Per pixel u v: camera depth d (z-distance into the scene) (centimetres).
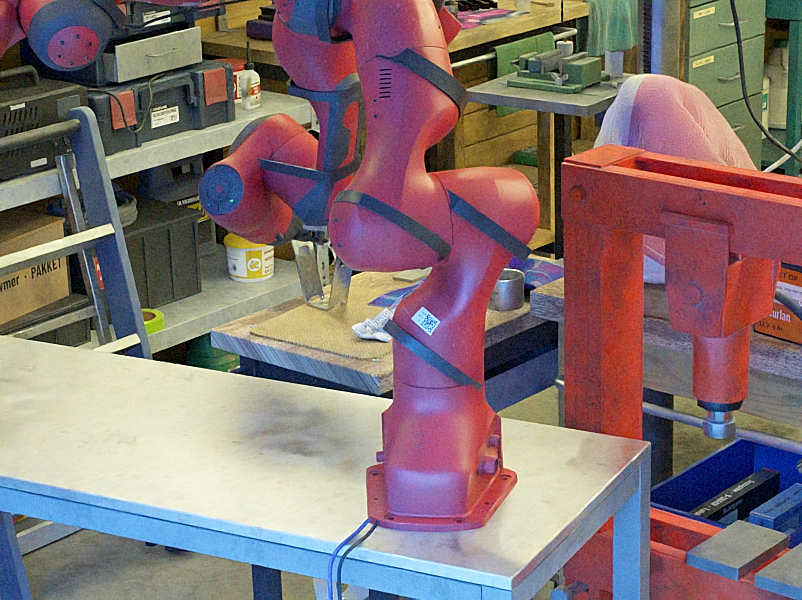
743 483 345.3
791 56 622.1
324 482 251.1
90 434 268.1
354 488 249.1
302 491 248.7
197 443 264.2
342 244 234.6
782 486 353.4
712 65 602.8
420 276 336.6
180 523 245.2
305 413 273.0
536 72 356.3
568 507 242.0
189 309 456.9
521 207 238.7
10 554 389.2
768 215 246.4
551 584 394.7
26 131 399.7
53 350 299.6
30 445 265.1
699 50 595.8
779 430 479.2
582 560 280.4
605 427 274.5
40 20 260.4
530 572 230.1
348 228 233.4
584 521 243.1
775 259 247.4
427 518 238.0
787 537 271.4
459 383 241.7
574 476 250.6
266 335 311.5
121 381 286.5
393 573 232.3
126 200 453.2
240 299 462.6
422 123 236.4
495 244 238.1
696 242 253.1
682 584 269.8
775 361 287.3
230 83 447.8
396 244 233.7
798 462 367.9
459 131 573.0
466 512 238.7
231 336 313.4
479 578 226.7
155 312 448.0
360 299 326.6
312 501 245.8
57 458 260.7
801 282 284.1
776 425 482.1
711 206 251.5
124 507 248.1
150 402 278.5
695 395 264.0
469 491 238.6
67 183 411.9
